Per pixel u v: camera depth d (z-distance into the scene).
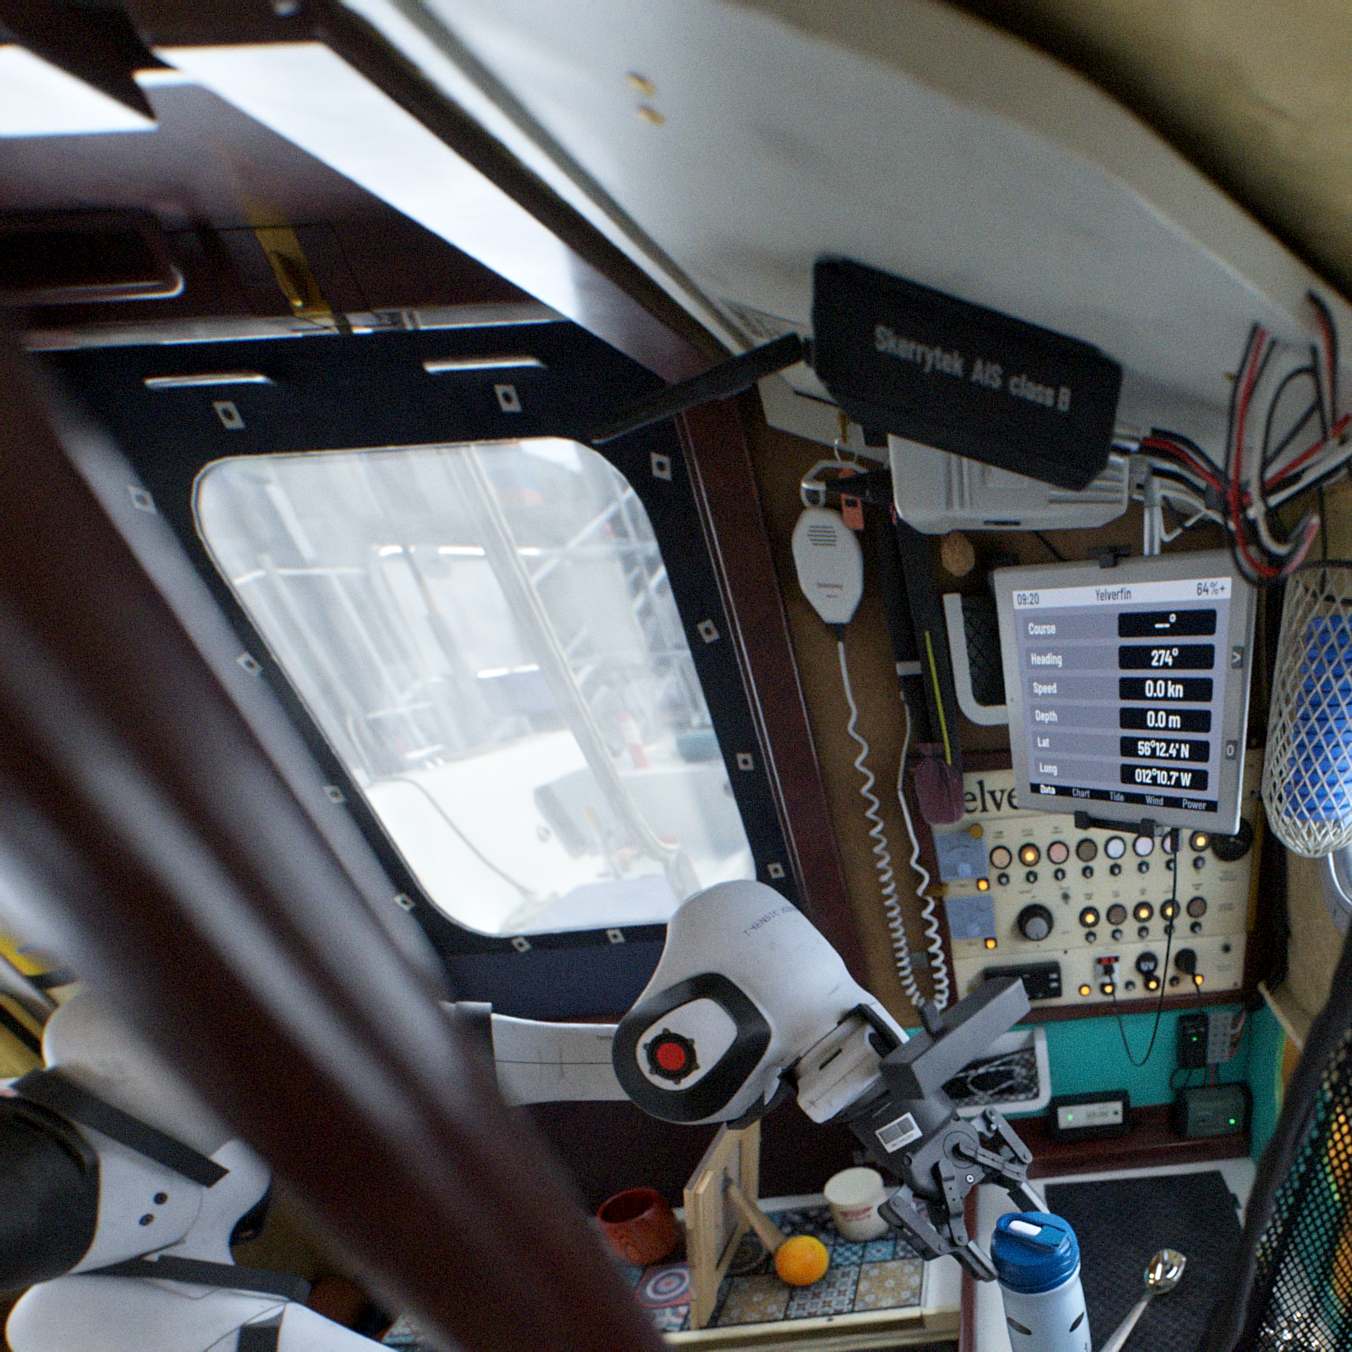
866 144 0.242
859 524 0.730
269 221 0.616
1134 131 0.222
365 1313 1.630
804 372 0.605
